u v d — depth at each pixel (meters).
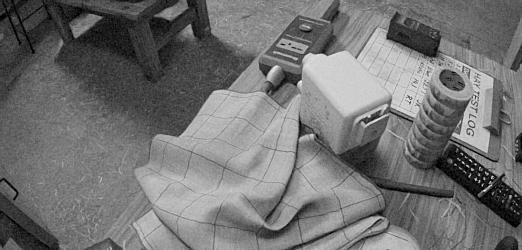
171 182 0.397
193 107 1.719
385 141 0.451
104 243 0.303
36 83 2.001
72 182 1.417
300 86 0.488
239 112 0.479
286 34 0.579
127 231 0.376
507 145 0.419
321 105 0.371
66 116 1.738
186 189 0.392
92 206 1.326
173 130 1.619
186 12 1.930
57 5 2.058
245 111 0.476
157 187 0.390
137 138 1.595
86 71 2.024
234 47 2.055
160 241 0.353
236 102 0.514
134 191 1.383
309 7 0.714
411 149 0.408
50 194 1.364
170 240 0.357
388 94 0.344
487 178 0.367
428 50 0.563
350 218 0.332
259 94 0.497
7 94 1.957
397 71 0.545
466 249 0.320
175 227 0.343
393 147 0.443
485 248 0.314
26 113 1.787
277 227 0.332
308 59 0.429
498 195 0.343
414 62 0.561
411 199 0.384
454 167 0.386
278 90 0.535
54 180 1.423
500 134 0.432
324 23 0.598
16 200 1.011
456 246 0.326
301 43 0.559
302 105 0.419
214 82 1.842
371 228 0.321
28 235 1.187
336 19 0.675
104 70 2.008
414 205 0.377
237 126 0.459
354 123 0.336
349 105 0.336
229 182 0.395
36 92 1.928
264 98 0.495
